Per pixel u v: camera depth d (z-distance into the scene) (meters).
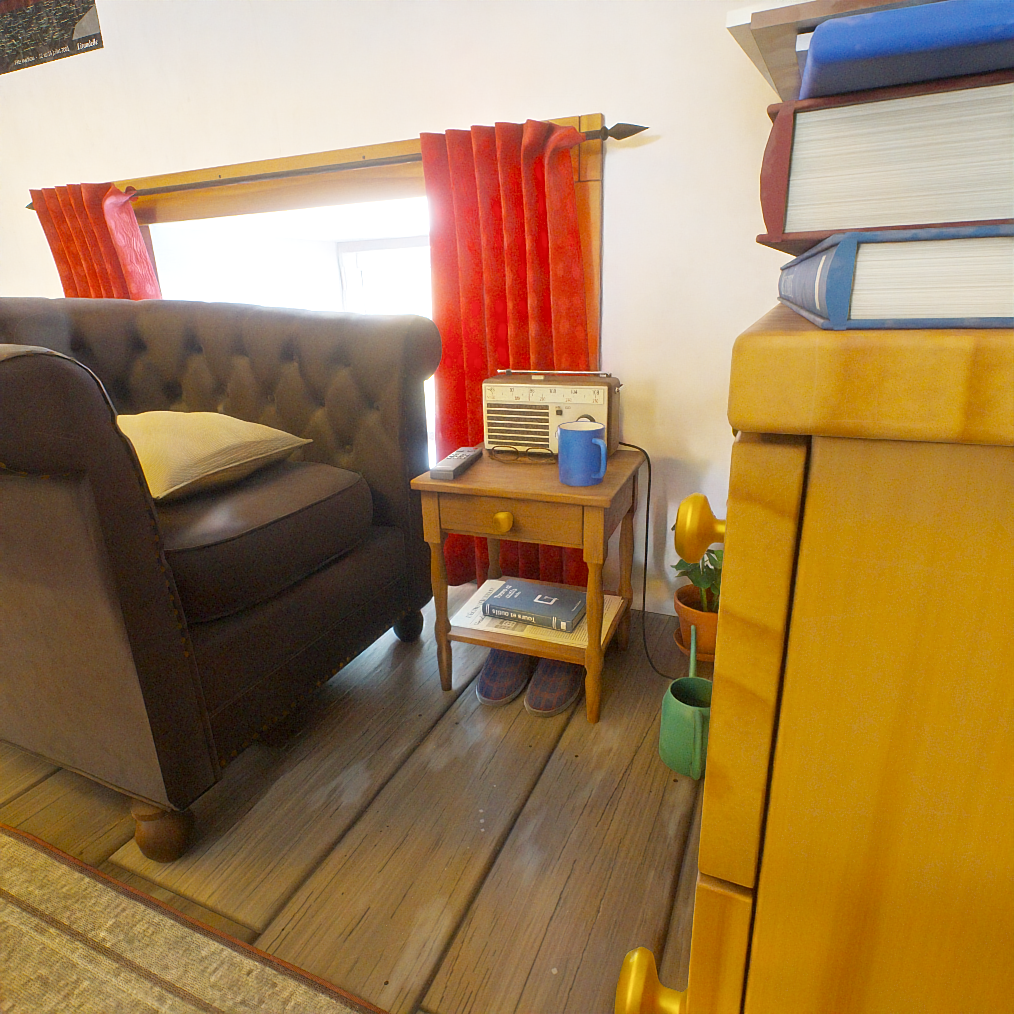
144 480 0.760
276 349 1.344
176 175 1.712
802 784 0.185
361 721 1.190
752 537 0.171
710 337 1.318
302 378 1.338
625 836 0.923
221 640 0.907
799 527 0.196
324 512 1.083
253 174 1.615
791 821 0.190
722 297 1.286
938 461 0.147
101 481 0.703
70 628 0.788
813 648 0.172
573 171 1.308
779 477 0.164
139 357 1.419
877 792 0.176
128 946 0.779
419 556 1.357
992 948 0.177
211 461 1.053
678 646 1.381
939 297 0.136
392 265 2.009
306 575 1.065
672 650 1.390
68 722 0.888
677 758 1.030
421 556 1.363
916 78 0.137
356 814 0.979
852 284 0.140
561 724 1.164
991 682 0.156
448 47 1.355
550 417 1.213
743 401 0.151
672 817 0.953
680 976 0.733
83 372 0.677
